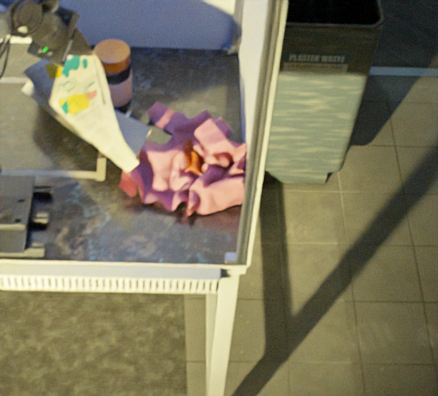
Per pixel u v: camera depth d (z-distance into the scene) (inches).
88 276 69.55
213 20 82.97
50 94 74.88
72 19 68.74
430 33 136.57
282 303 106.15
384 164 120.15
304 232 112.61
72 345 101.10
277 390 99.33
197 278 69.99
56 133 78.05
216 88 82.43
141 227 72.50
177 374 99.66
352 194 116.73
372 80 129.71
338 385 100.11
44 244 70.03
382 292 107.86
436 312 106.58
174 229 72.56
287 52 97.84
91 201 73.80
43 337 101.51
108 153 72.40
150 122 79.44
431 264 110.73
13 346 100.62
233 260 70.24
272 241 111.50
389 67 131.43
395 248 111.90
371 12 99.82
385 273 109.55
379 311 106.23
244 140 76.12
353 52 98.04
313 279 108.44
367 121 124.75
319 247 111.35
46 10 66.26
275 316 105.03
